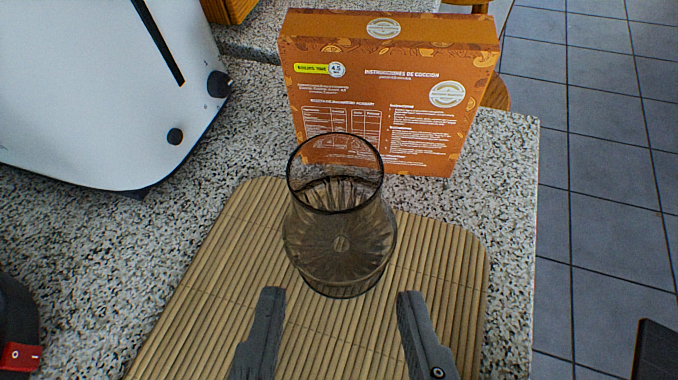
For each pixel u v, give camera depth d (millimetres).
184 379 224
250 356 131
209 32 302
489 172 310
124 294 260
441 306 244
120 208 300
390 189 303
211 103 319
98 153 247
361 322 240
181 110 284
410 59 211
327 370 225
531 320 244
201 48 290
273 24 441
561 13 1983
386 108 247
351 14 225
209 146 335
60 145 240
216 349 233
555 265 1195
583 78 1690
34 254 279
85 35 199
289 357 229
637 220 1277
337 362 227
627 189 1349
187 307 249
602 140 1482
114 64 219
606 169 1402
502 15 1477
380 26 217
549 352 1051
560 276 1174
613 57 1767
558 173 1398
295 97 248
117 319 250
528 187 300
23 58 186
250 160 324
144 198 297
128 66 228
